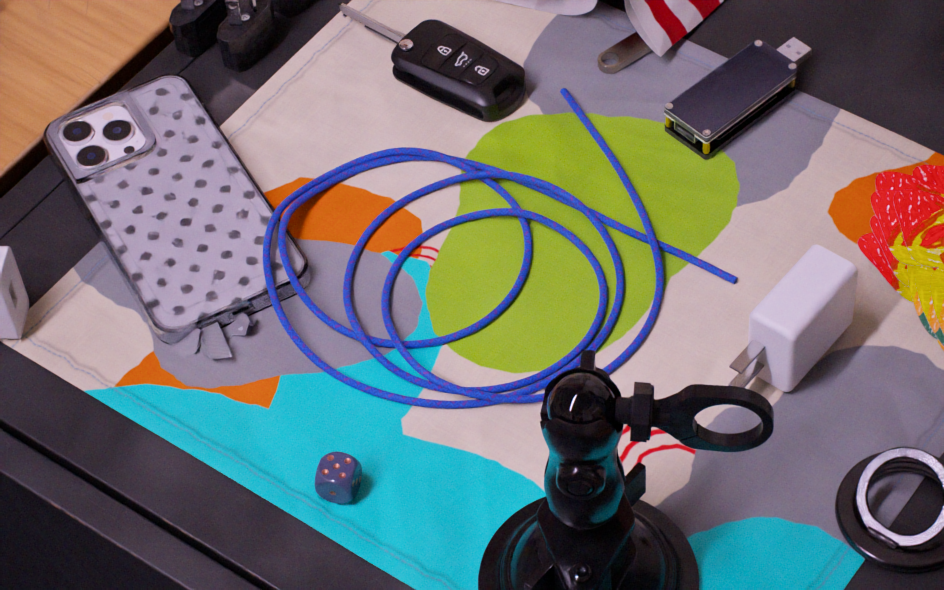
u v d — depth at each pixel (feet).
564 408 2.790
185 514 3.238
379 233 3.535
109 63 3.803
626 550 3.041
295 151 3.652
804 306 3.224
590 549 2.973
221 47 3.728
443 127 3.665
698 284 3.436
